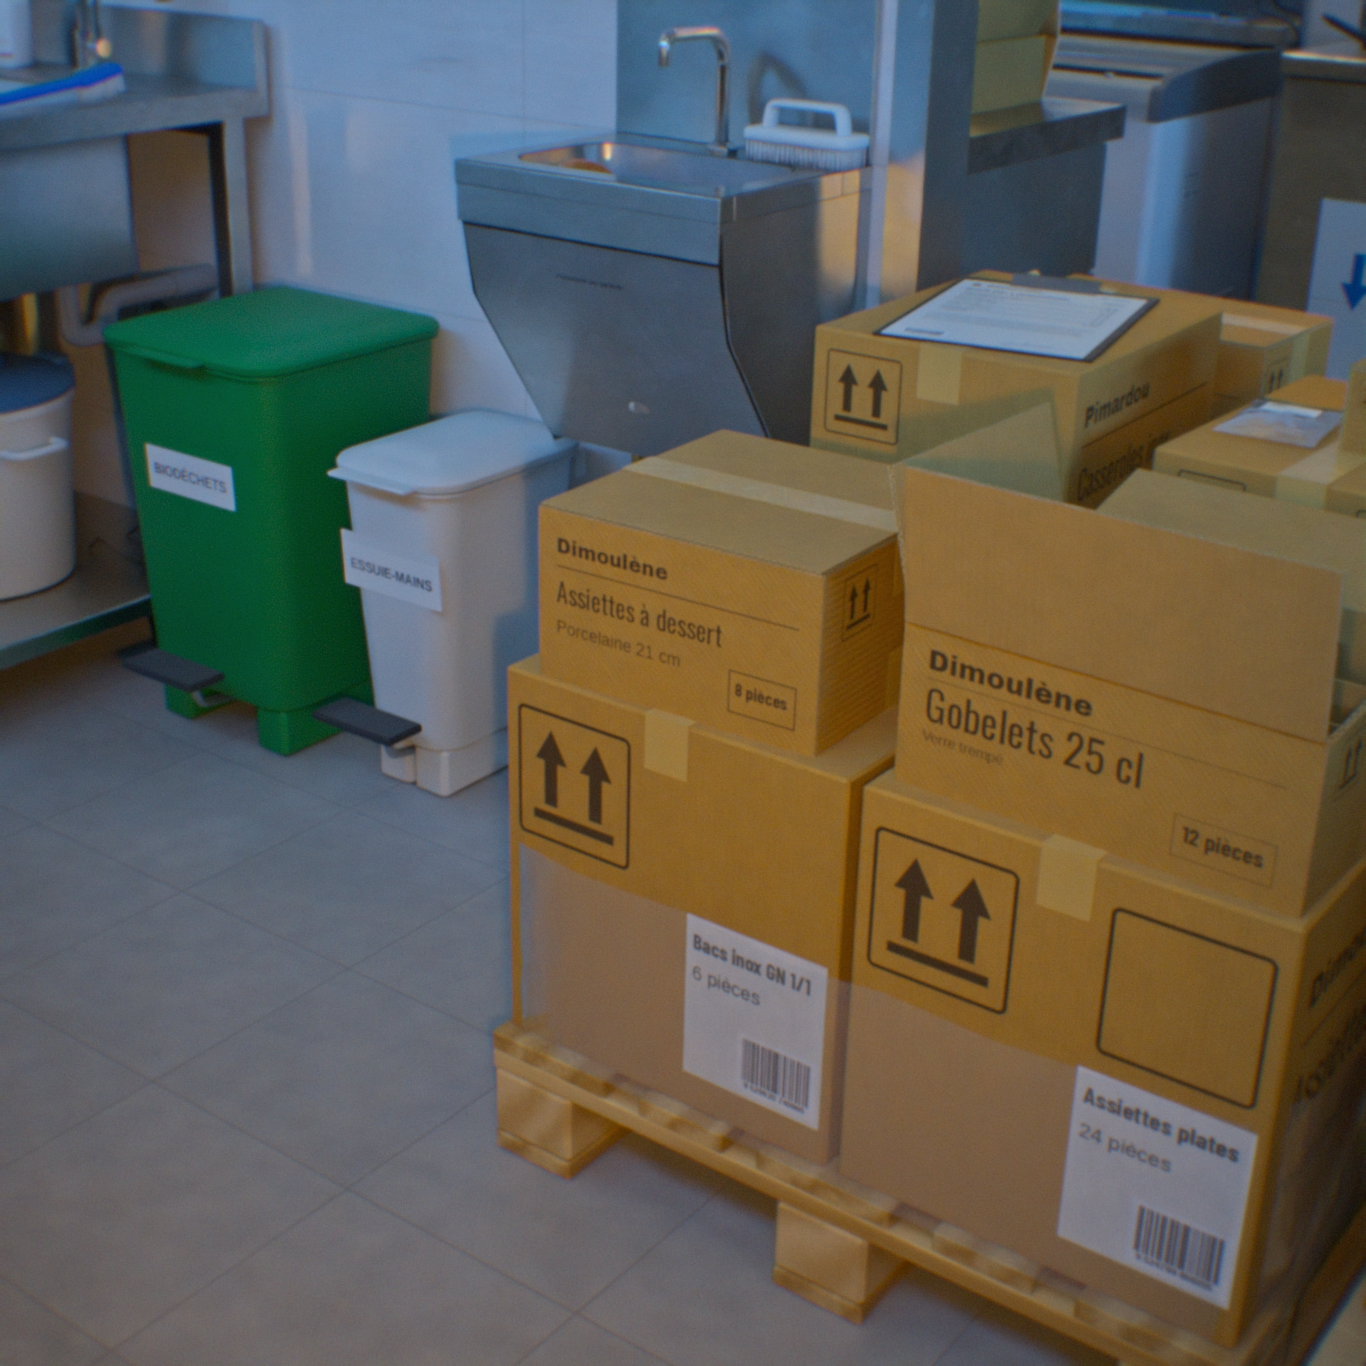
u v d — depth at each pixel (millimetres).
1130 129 4064
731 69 2528
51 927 2476
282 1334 1823
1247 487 1861
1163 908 1534
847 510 1800
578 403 2604
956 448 1673
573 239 2360
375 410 2853
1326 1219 1784
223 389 2712
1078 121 2953
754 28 2490
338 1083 2188
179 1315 1842
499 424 2792
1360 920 1600
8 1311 1840
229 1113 2132
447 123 2854
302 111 3019
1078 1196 1670
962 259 2773
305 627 2867
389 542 2685
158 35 3107
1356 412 1889
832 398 2092
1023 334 2045
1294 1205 1668
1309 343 2396
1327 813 1468
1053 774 1583
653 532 1742
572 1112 2011
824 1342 1831
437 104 2854
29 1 3267
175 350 2732
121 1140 2083
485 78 2787
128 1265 1904
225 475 2772
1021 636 1556
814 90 2466
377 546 2702
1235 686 1451
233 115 2985
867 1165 1804
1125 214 4127
